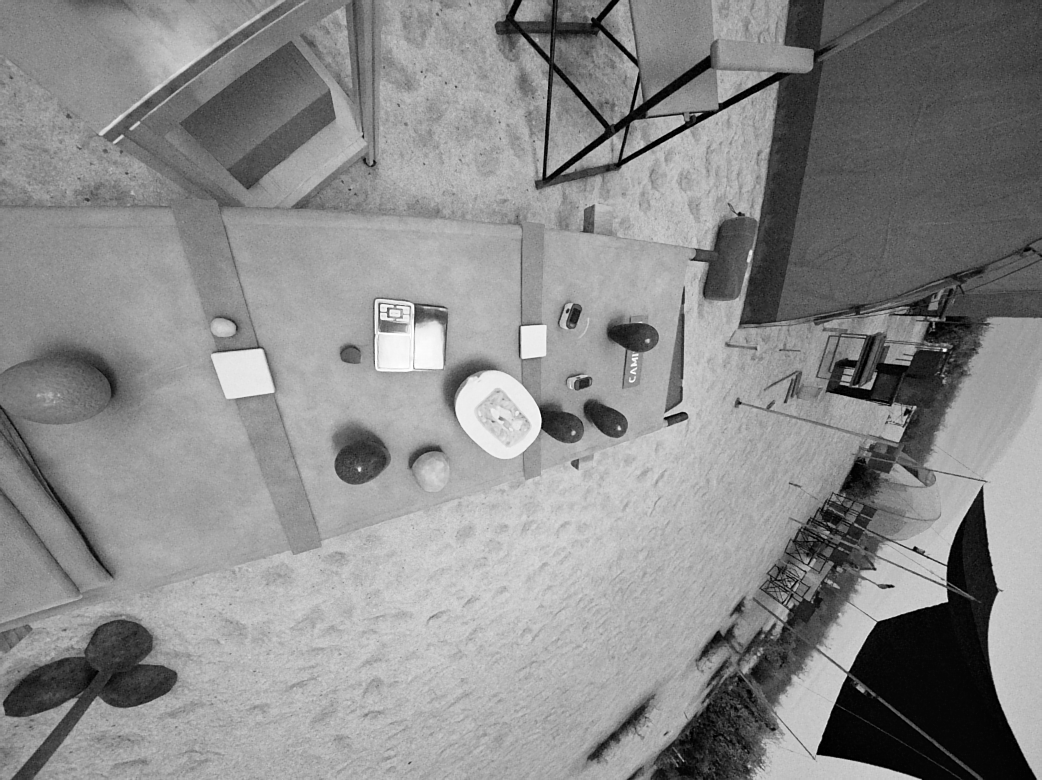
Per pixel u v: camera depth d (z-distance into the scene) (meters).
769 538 4.364
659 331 0.713
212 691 0.966
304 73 0.473
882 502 7.567
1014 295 4.310
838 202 1.357
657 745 6.399
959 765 3.272
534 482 1.404
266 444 0.395
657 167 1.190
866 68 1.143
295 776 1.285
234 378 0.348
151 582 0.366
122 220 0.264
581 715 2.856
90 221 0.252
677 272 0.676
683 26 0.581
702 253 0.695
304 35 0.607
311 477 0.438
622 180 1.129
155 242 0.284
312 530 0.454
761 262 1.701
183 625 0.860
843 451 5.556
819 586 4.875
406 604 1.268
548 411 0.578
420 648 1.397
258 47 0.272
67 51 0.199
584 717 2.926
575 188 1.046
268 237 0.328
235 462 0.384
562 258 0.521
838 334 3.071
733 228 1.399
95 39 0.204
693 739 8.077
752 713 8.027
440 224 0.410
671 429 1.850
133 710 0.851
